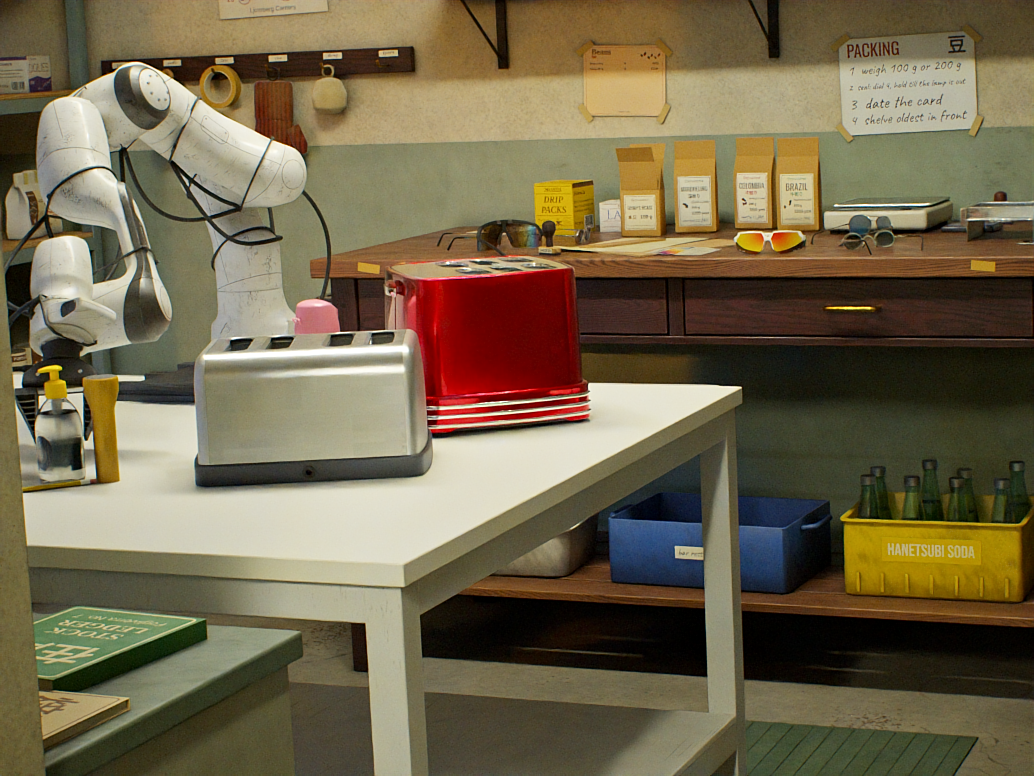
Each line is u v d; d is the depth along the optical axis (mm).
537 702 3895
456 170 5516
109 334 3356
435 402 3391
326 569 2632
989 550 4587
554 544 4955
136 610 5654
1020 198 5000
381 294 4839
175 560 2710
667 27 5253
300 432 3096
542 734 3716
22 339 6088
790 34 5143
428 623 5395
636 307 4619
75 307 3216
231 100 5653
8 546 2002
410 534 2745
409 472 3097
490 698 3931
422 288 3384
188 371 3954
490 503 2904
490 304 3395
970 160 5029
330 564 2629
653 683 4815
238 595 2695
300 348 3122
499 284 3396
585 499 3134
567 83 5370
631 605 5473
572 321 3444
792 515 5008
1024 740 4324
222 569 2686
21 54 5947
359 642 4995
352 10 5557
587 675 4898
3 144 6013
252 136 3796
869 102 5093
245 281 3851
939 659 4893
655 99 5287
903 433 5188
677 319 4591
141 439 3505
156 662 2411
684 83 5258
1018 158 4988
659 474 3408
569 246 4880
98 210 3426
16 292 6071
